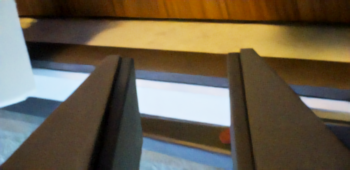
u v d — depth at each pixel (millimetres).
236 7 349
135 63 342
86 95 87
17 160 72
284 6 330
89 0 418
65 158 72
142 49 353
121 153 82
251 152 74
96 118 80
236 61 95
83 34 414
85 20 436
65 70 386
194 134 269
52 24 448
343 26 322
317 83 275
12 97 373
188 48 350
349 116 278
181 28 377
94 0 415
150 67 335
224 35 352
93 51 371
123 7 402
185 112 342
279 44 324
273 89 84
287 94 82
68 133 77
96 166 74
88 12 425
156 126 283
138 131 100
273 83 86
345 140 276
